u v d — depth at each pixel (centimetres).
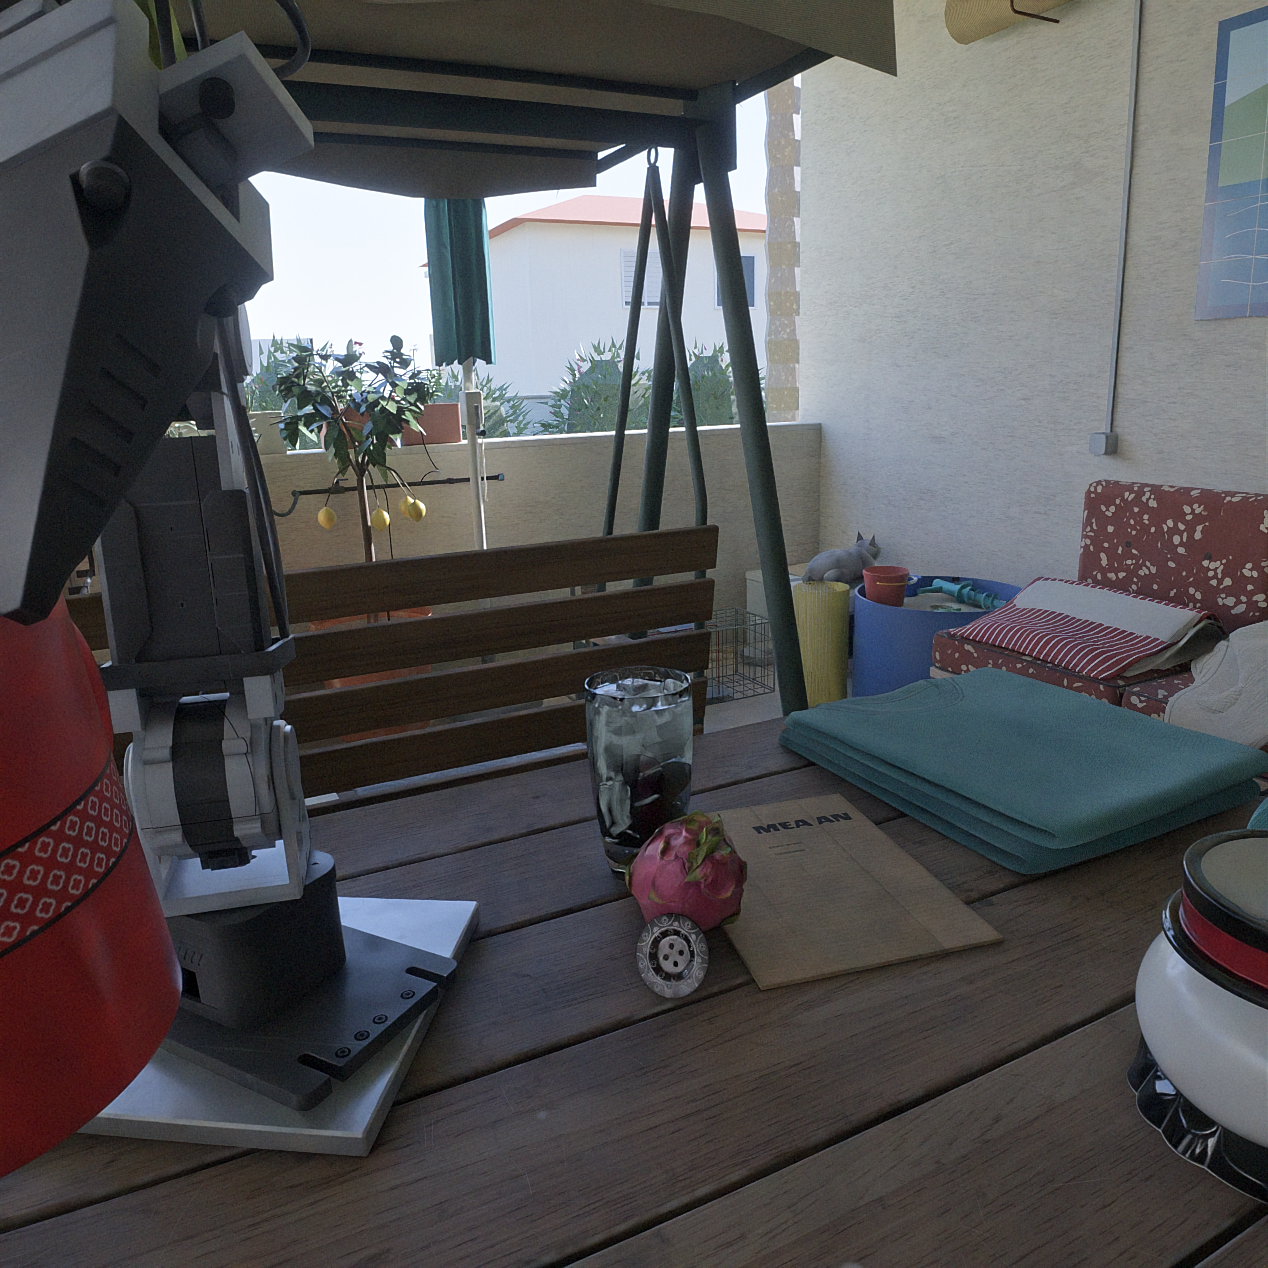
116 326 14.4
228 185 16.7
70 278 13.8
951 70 314.4
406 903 64.9
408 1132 46.3
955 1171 42.8
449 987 55.3
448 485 340.7
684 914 57.4
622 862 63.1
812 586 335.2
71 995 15.8
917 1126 45.6
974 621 261.6
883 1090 48.1
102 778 17.0
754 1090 48.5
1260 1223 39.0
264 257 16.9
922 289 342.5
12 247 14.0
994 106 301.3
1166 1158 42.7
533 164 169.0
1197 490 248.7
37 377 13.9
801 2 98.2
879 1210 40.9
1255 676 184.5
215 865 49.9
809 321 403.7
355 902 65.2
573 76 128.4
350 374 272.6
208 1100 46.7
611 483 160.2
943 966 58.2
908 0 326.1
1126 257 268.8
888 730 88.3
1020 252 301.6
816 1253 38.9
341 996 53.2
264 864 52.9
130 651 45.9
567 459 358.9
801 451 405.8
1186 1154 42.5
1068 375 292.8
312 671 111.2
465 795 85.7
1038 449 307.4
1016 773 77.1
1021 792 73.4
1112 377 277.8
